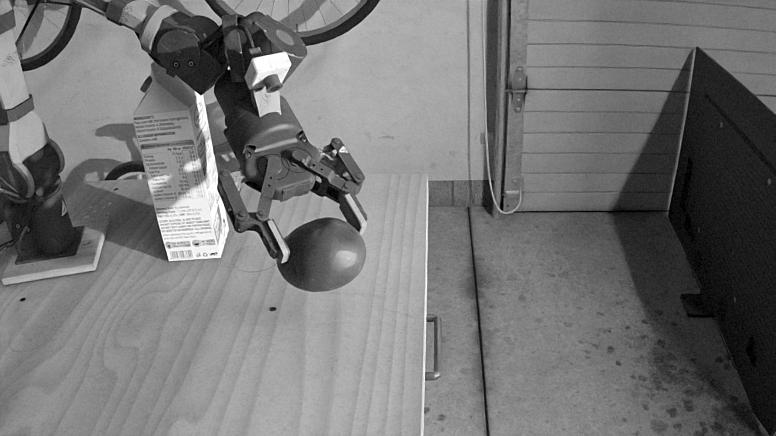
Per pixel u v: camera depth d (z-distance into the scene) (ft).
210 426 1.800
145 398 1.905
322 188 2.029
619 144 7.659
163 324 2.237
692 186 6.834
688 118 6.963
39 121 2.446
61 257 2.599
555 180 8.001
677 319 6.205
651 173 7.836
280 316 2.255
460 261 7.415
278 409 1.857
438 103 7.782
